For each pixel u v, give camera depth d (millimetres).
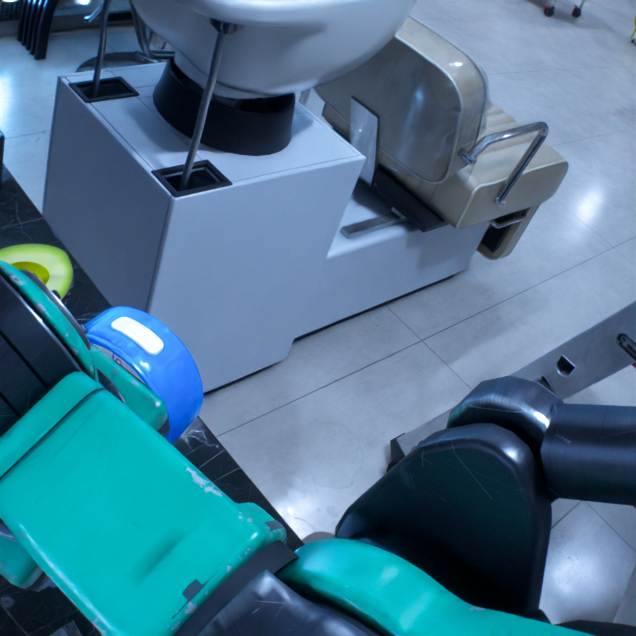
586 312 2478
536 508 128
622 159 3588
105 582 125
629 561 1756
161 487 133
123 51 2813
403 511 146
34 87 2452
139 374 417
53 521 130
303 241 1541
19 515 131
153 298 1339
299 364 1901
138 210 1289
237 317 1571
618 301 2597
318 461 1703
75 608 397
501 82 3792
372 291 2011
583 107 3948
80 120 1354
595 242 2854
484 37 4270
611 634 117
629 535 1818
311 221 1510
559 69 4305
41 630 381
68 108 1376
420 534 145
